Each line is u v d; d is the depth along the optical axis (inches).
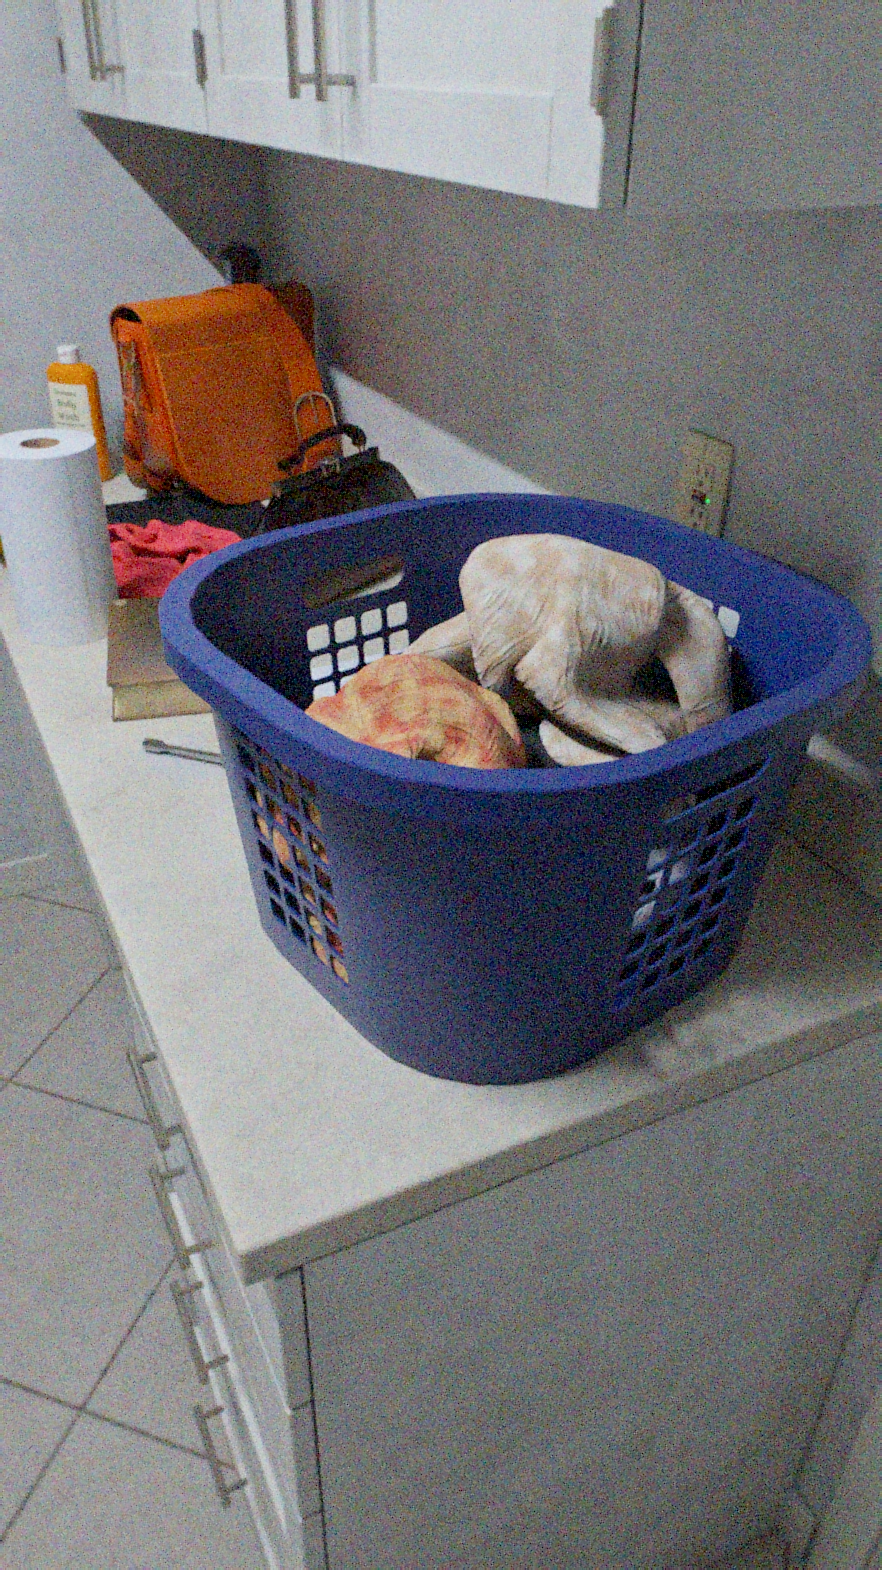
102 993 86.02
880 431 35.12
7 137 70.24
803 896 39.16
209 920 37.52
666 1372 41.09
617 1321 37.45
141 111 55.84
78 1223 69.02
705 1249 37.75
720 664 34.09
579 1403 39.15
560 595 31.98
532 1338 35.45
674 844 28.60
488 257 53.78
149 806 43.18
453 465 62.00
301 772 26.24
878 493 35.74
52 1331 63.14
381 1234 29.30
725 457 41.52
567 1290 34.96
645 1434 42.95
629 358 45.71
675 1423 43.71
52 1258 66.98
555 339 50.22
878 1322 45.21
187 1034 33.12
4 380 76.76
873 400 35.09
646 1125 32.46
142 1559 53.62
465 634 35.88
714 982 35.39
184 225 77.07
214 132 46.64
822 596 33.32
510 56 26.94
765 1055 33.43
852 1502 48.75
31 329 75.99
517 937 28.01
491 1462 38.34
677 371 43.21
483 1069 31.20
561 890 27.26
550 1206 32.20
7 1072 79.17
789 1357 45.62
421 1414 34.66
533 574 33.18
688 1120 33.27
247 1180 28.83
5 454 50.43
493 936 27.98
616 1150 32.32
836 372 36.17
